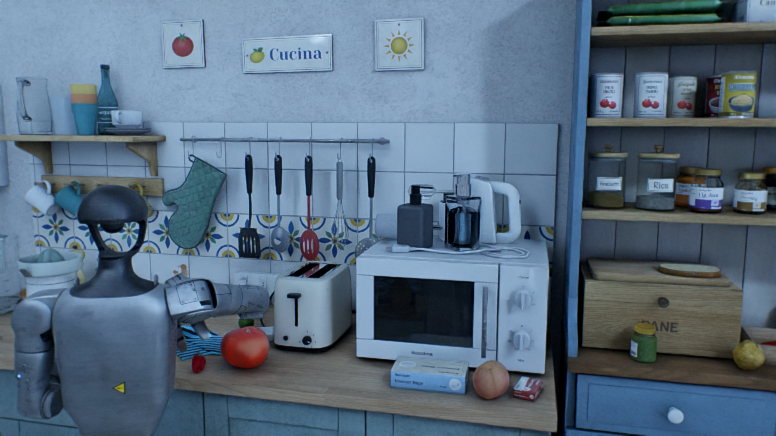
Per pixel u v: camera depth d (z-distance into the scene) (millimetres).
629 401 1454
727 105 1451
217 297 1221
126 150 2079
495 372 1302
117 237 2131
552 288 1819
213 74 1979
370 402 1328
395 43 1821
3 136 1977
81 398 1134
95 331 1115
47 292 1150
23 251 2245
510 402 1310
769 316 1671
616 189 1546
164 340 1152
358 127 1881
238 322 1757
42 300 1131
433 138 1832
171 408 1472
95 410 1142
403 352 1499
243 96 1965
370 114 1877
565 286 1708
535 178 1779
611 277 1528
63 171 2148
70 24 2075
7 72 2159
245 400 1422
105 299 1119
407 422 1336
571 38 1715
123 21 2028
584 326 1540
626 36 1472
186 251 2075
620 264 1642
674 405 1432
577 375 1490
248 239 1940
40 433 1575
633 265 1631
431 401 1313
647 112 1485
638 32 1438
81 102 1911
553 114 1753
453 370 1375
